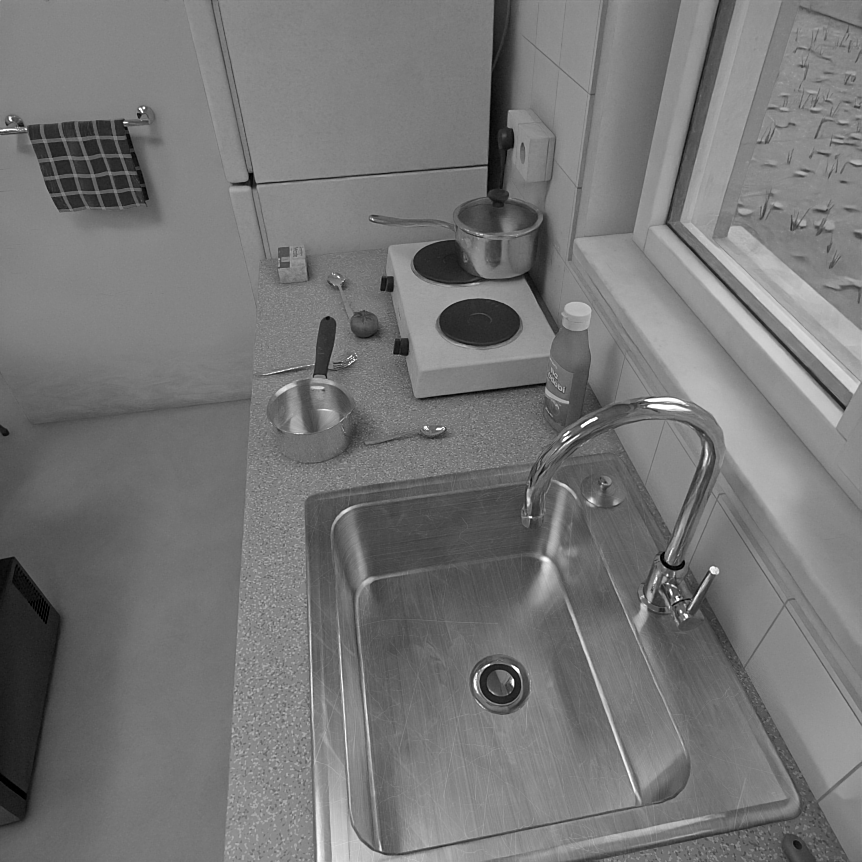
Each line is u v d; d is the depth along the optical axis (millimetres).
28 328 2225
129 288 2189
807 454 744
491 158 1721
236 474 2283
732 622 801
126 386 2450
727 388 832
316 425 1111
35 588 1740
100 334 2286
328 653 807
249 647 817
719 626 828
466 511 1031
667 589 796
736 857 644
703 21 866
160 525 2121
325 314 1372
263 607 859
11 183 1909
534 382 1171
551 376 1050
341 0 1250
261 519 968
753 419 789
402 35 1307
